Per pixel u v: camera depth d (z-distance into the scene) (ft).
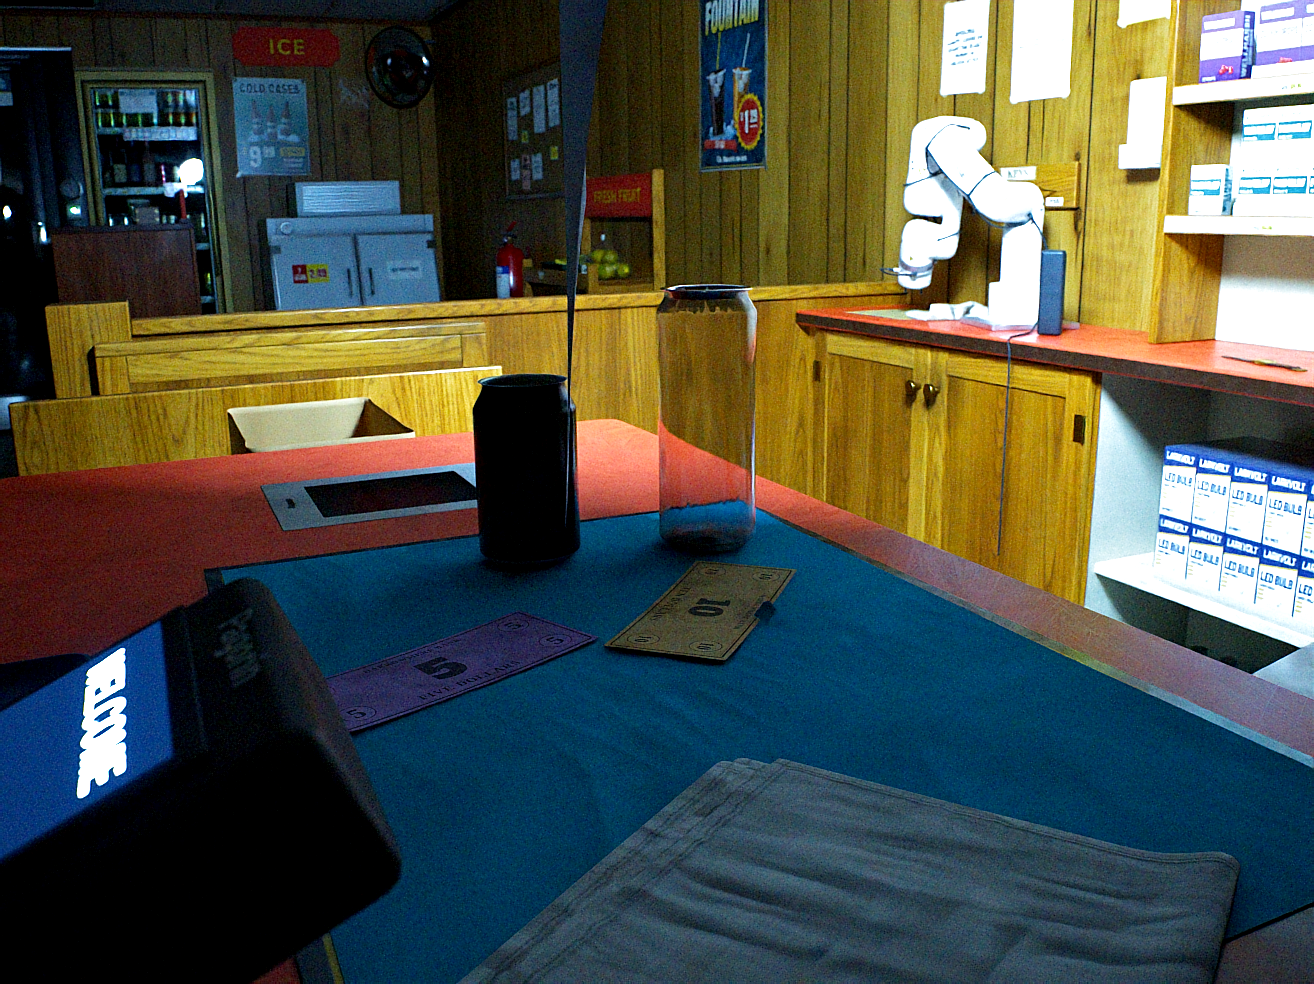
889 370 8.427
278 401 5.050
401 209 23.541
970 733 1.611
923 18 9.150
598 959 1.110
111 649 0.652
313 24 22.058
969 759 1.534
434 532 2.718
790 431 9.598
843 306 9.552
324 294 21.233
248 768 0.478
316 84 22.326
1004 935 1.132
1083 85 7.712
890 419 8.488
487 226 20.854
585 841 1.351
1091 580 6.941
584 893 1.233
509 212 19.578
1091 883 1.216
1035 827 1.334
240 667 0.565
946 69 8.963
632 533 2.652
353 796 0.501
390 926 1.190
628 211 14.637
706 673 1.842
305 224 21.261
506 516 2.340
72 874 0.457
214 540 2.679
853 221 10.394
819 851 1.294
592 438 3.818
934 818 1.359
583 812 1.418
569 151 0.973
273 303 21.289
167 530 2.772
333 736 0.529
